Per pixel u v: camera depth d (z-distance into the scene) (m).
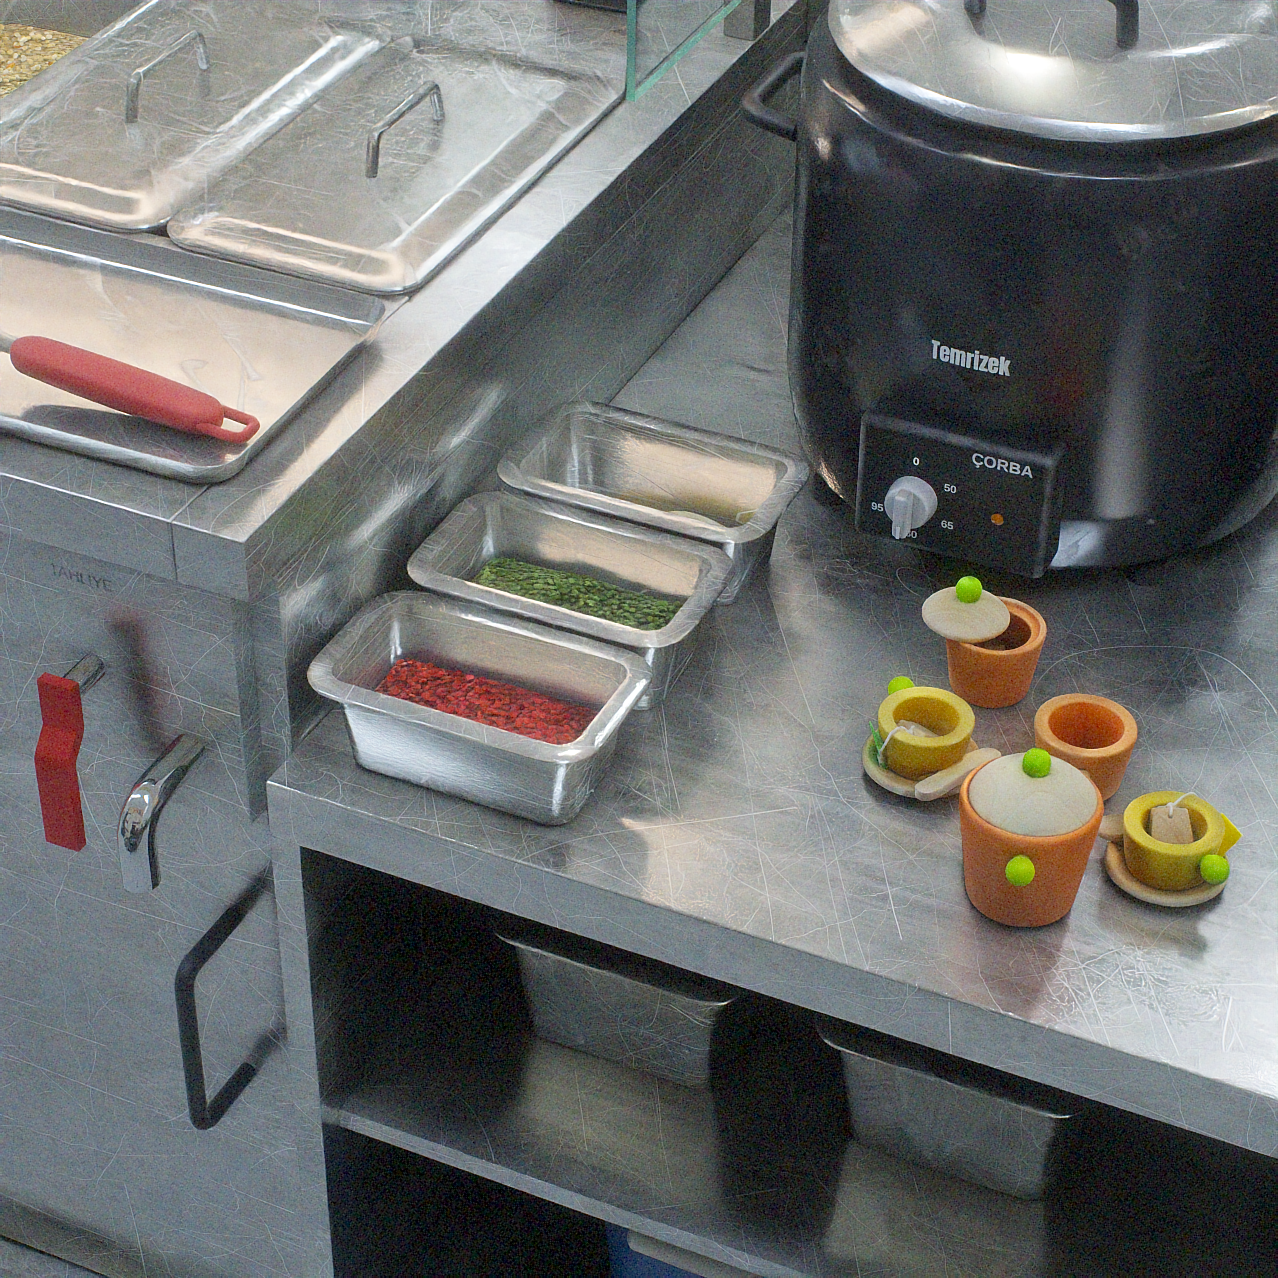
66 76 1.968
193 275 1.750
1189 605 1.773
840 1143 1.825
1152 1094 1.473
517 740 1.557
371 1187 1.930
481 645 1.649
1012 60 1.637
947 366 1.703
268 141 1.893
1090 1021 1.482
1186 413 1.708
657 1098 1.855
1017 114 1.618
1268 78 1.645
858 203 1.693
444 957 1.943
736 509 1.808
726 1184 1.797
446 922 1.930
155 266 1.759
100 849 1.823
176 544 1.559
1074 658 1.729
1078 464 1.717
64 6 2.129
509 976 1.945
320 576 1.630
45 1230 2.083
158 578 1.597
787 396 1.962
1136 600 1.776
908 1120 1.786
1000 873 1.510
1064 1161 1.803
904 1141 1.800
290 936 1.742
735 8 2.022
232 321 1.717
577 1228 2.126
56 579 1.632
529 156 1.879
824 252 1.744
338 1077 1.833
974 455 1.707
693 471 1.809
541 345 1.828
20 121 1.907
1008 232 1.637
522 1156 1.814
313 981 1.761
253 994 1.836
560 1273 2.092
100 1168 2.012
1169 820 1.559
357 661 1.633
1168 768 1.646
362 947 1.815
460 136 1.891
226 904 1.800
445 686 1.640
